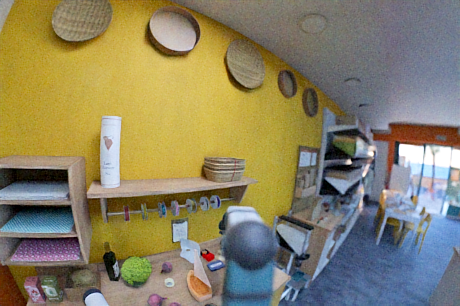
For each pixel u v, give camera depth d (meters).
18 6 0.259
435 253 1.310
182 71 0.938
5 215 0.314
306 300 1.339
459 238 1.275
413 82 1.526
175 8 0.784
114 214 0.694
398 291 1.020
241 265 0.214
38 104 0.486
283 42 1.218
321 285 1.536
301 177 1.922
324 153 2.251
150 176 0.897
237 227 0.248
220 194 1.218
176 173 0.994
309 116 1.923
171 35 0.837
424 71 1.159
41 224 0.399
